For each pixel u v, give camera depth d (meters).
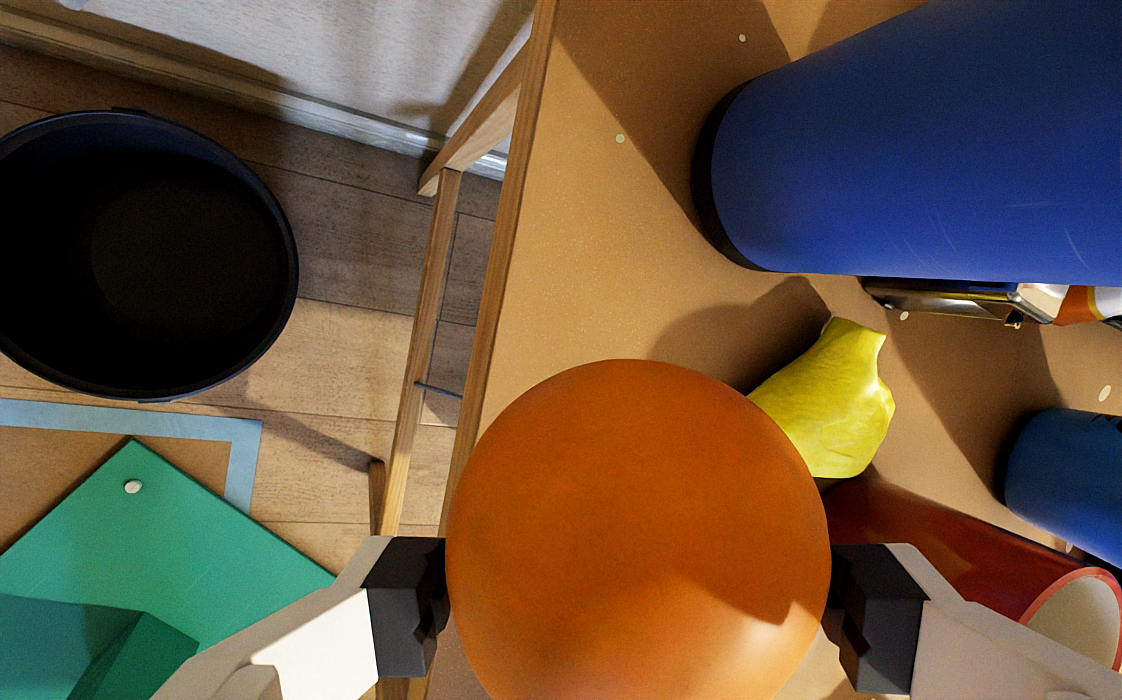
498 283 0.200
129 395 0.603
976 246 0.126
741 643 0.074
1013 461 0.299
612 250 0.204
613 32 0.191
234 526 0.857
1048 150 0.102
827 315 0.247
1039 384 0.314
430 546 0.099
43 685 0.799
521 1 0.365
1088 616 0.212
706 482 0.076
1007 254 0.122
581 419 0.082
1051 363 0.315
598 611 0.071
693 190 0.207
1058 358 0.317
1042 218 0.109
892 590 0.084
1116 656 0.205
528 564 0.075
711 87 0.208
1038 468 0.288
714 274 0.222
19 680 0.787
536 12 0.210
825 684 0.288
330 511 0.920
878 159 0.134
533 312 0.197
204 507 0.838
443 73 0.528
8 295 0.585
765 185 0.172
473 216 0.927
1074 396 0.329
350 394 0.901
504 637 0.077
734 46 0.209
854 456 0.222
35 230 0.627
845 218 0.150
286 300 0.645
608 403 0.084
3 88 0.691
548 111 0.187
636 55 0.195
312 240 0.844
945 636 0.079
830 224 0.157
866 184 0.139
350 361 0.893
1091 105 0.094
